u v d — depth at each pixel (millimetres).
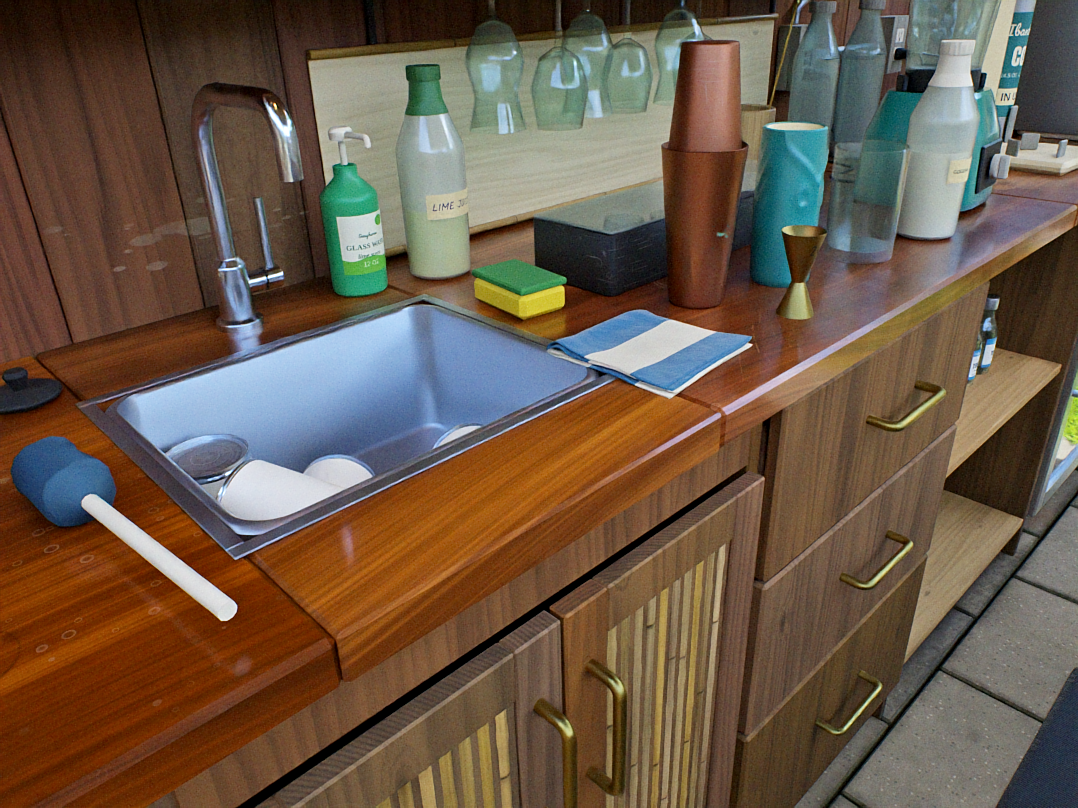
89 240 872
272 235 1014
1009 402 1571
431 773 586
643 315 884
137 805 409
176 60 877
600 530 677
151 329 919
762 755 1064
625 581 688
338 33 993
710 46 800
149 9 844
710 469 776
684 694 846
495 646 615
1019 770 1412
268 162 982
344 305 971
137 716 421
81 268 875
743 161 852
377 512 580
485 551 538
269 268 922
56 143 823
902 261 1054
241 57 923
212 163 838
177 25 867
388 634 497
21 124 798
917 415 958
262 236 906
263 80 948
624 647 724
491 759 635
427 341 973
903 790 1390
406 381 983
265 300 996
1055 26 1723
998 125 1258
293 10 947
